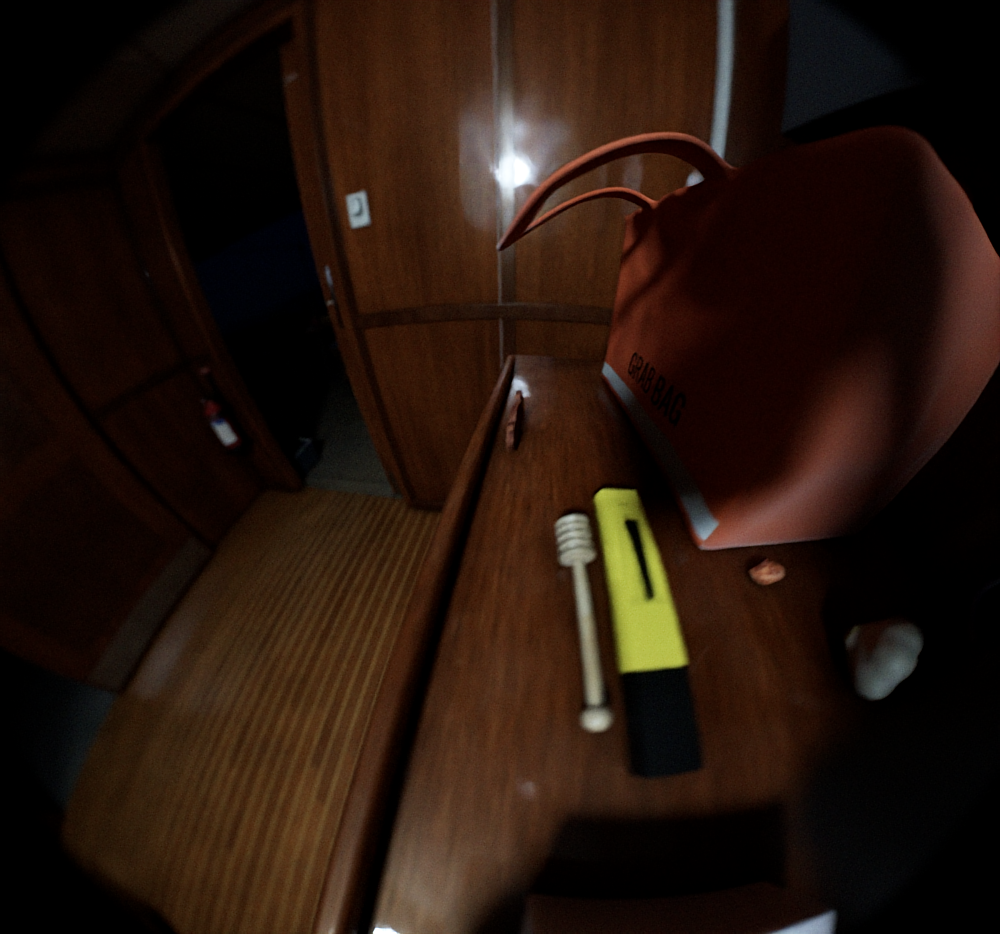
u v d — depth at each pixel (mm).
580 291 607
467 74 261
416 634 102
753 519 122
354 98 284
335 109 297
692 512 156
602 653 110
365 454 1732
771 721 70
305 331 2246
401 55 217
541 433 254
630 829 52
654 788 63
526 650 113
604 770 72
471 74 261
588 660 100
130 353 569
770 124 157
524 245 546
